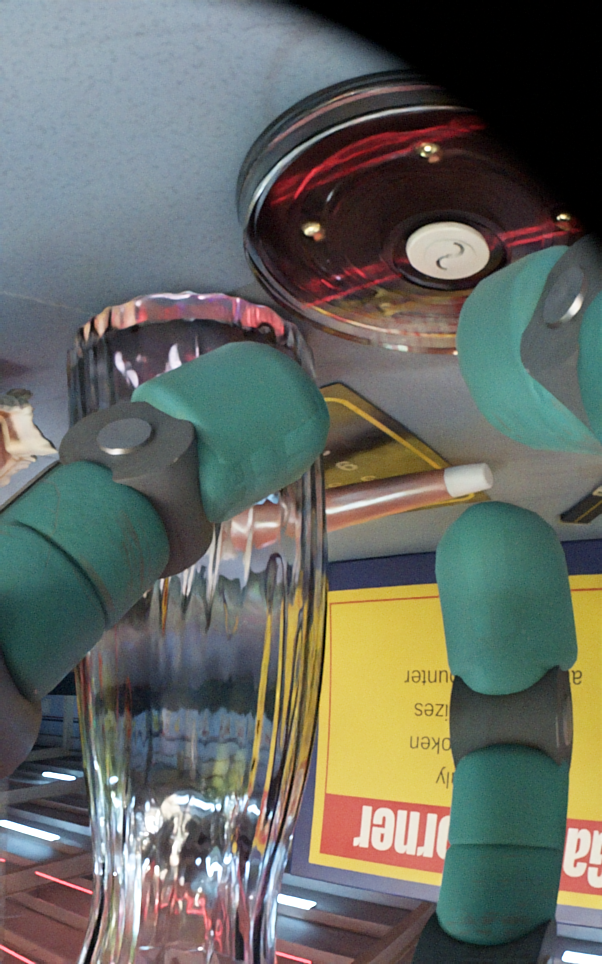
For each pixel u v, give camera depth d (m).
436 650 0.411
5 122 0.096
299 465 0.075
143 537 0.069
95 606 0.068
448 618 0.074
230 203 0.115
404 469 0.266
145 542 0.069
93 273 0.154
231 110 0.084
